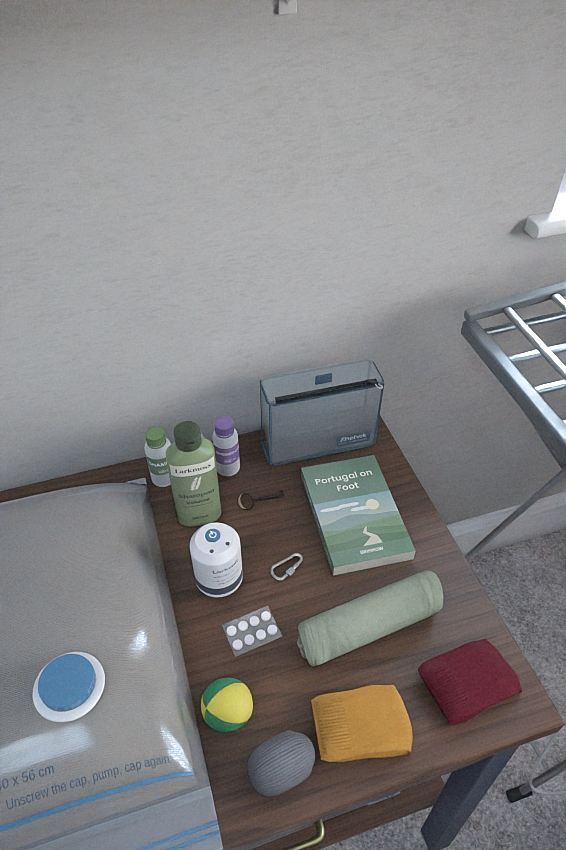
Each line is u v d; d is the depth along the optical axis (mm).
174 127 833
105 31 741
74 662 784
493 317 1256
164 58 777
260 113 854
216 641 955
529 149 1021
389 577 1025
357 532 1052
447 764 847
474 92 928
